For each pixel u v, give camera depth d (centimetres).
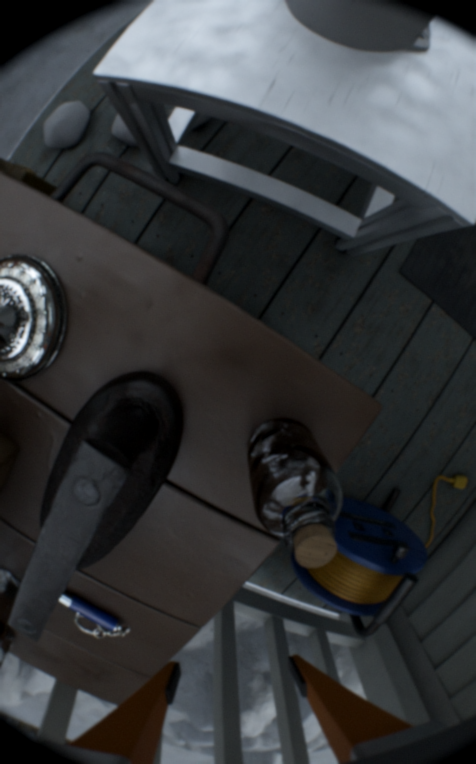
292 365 21.0
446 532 88.2
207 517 23.0
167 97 27.0
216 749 34.2
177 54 23.0
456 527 88.3
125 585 24.1
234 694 45.2
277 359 20.9
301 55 23.8
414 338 74.3
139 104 29.6
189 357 20.5
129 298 19.4
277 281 69.6
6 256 17.5
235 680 48.4
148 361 20.4
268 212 66.2
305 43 23.4
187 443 21.7
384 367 75.3
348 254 69.2
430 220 35.4
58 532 12.0
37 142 56.9
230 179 51.7
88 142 58.8
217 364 20.7
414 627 78.8
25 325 17.3
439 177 27.8
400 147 26.9
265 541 23.8
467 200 28.4
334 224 54.6
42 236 18.0
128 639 25.8
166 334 20.1
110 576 23.9
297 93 25.1
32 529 22.5
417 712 51.5
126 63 22.7
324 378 21.3
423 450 81.0
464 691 51.0
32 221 17.6
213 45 23.0
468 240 69.2
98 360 20.1
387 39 21.6
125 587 24.2
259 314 71.0
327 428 22.1
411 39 21.5
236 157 62.8
